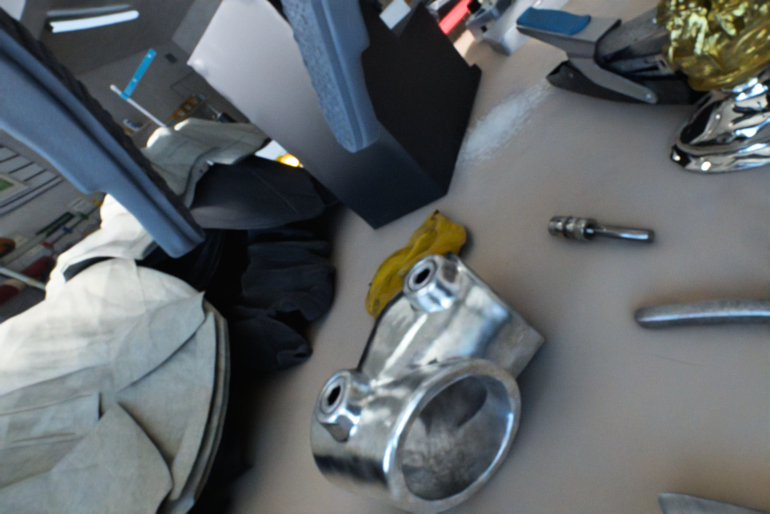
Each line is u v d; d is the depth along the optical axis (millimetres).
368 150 367
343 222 558
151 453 293
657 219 203
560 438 172
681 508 129
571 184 265
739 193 183
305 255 455
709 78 185
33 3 3573
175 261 453
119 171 109
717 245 175
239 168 477
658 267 187
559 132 312
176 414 317
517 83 422
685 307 161
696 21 170
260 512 291
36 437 319
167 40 7312
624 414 160
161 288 383
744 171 188
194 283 428
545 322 213
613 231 206
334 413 174
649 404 156
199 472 278
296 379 374
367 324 342
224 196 437
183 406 320
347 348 342
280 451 320
